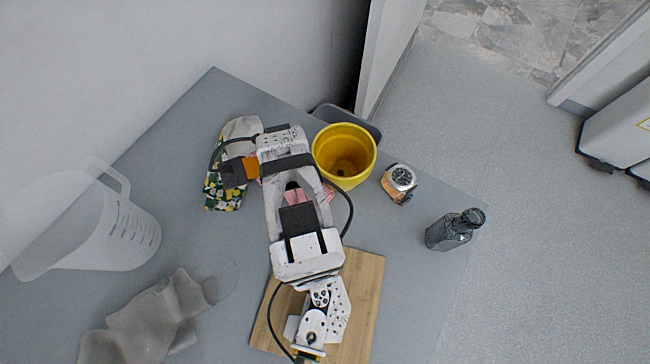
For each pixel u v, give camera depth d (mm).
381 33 905
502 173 1530
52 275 440
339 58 1259
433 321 423
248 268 449
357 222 482
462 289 1289
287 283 247
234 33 633
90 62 412
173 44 514
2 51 328
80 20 378
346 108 1689
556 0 2122
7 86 346
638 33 1255
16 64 343
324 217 216
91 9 382
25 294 429
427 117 1672
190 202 492
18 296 428
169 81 545
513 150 1590
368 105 1290
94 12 387
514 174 1529
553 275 1320
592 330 1230
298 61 948
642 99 1279
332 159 511
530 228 1409
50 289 432
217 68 616
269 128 321
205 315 421
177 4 484
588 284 1306
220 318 420
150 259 452
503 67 1841
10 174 392
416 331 417
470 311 1253
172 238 466
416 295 437
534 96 1748
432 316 425
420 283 444
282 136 293
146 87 508
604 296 1286
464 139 1614
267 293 425
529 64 1856
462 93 1749
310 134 552
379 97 1507
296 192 453
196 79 601
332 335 390
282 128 317
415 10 1363
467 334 1216
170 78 543
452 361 1175
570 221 1427
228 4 579
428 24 1995
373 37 887
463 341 1205
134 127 526
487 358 1181
